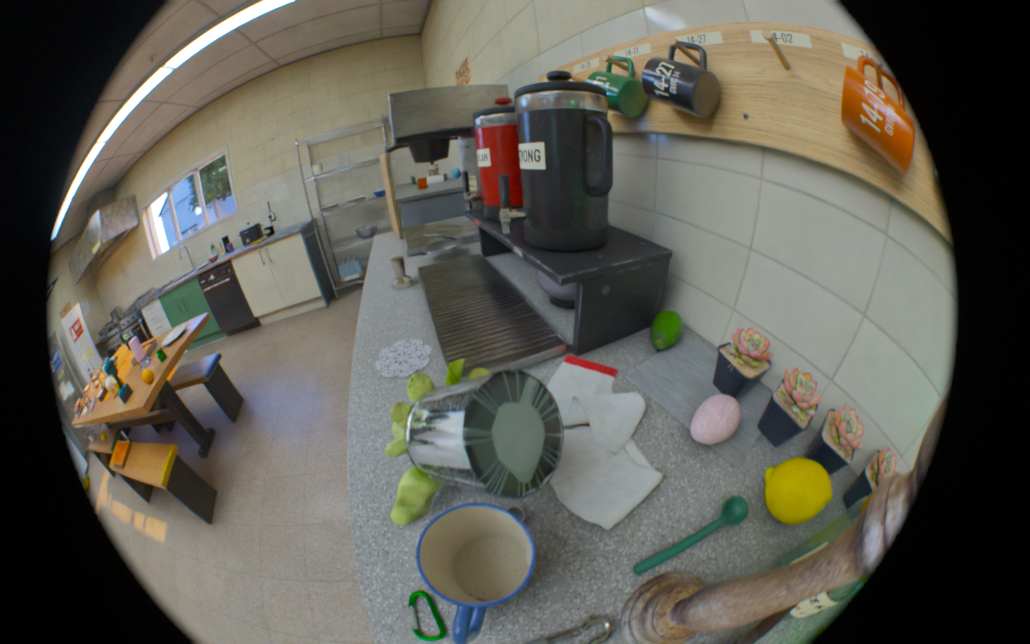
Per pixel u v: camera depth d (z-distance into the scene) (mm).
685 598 104
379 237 1248
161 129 951
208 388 1136
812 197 189
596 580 168
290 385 1680
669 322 412
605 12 350
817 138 136
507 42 746
